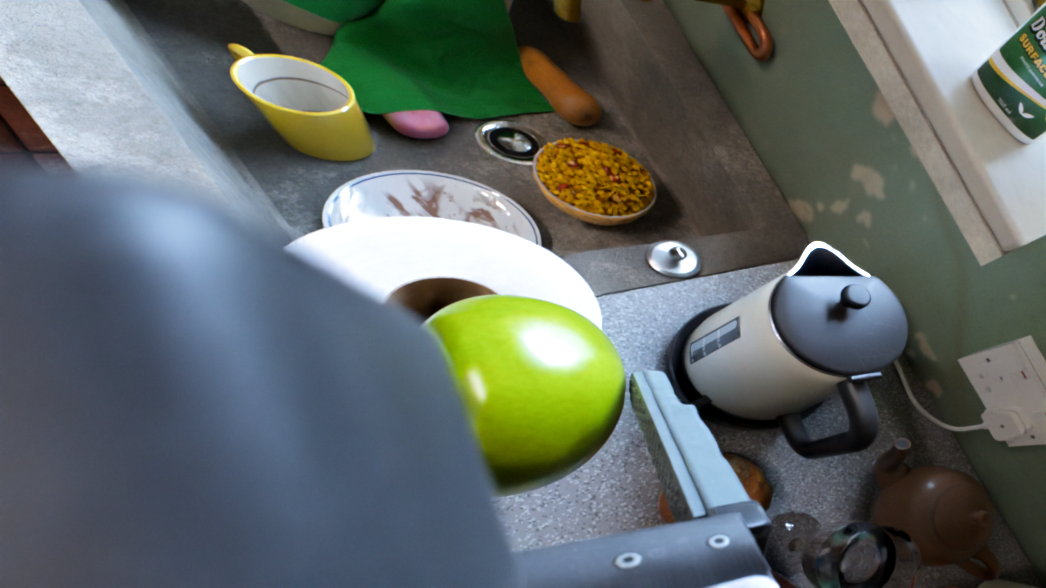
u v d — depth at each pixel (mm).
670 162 741
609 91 758
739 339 391
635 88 706
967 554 526
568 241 677
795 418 499
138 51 450
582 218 655
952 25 505
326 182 553
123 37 431
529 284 257
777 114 630
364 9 534
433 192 597
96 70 371
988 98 493
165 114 389
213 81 522
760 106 644
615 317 488
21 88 349
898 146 526
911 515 507
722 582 86
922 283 601
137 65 411
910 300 630
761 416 495
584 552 85
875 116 527
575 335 164
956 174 497
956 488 525
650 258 562
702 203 737
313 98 540
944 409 692
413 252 234
